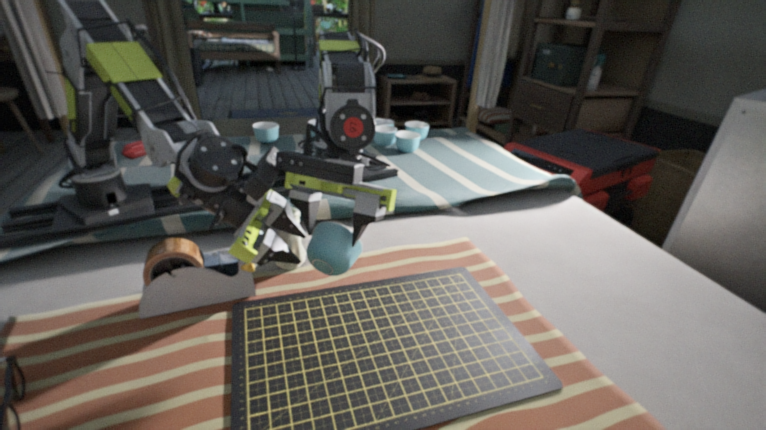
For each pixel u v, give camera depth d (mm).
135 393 516
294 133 1901
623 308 712
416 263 804
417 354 592
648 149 1801
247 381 537
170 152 518
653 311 708
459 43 3713
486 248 871
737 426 514
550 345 622
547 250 875
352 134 526
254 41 6016
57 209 867
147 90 571
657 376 580
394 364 574
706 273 1144
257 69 6270
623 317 691
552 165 1606
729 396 555
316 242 621
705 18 2085
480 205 1058
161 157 540
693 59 2162
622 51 2495
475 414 512
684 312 710
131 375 540
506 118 3358
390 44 3548
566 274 797
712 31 2059
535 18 2547
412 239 889
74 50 591
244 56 5736
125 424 479
